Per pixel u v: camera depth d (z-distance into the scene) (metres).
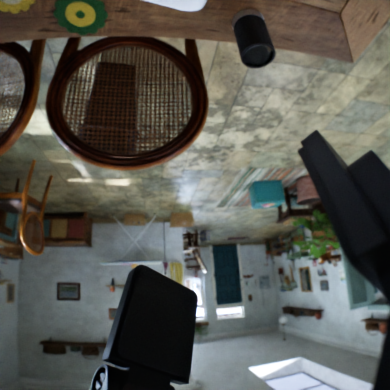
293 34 0.491
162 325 0.090
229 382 4.001
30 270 4.321
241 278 8.696
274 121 2.149
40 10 0.391
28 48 1.243
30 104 0.614
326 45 0.515
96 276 4.487
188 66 0.738
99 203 3.941
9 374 3.318
